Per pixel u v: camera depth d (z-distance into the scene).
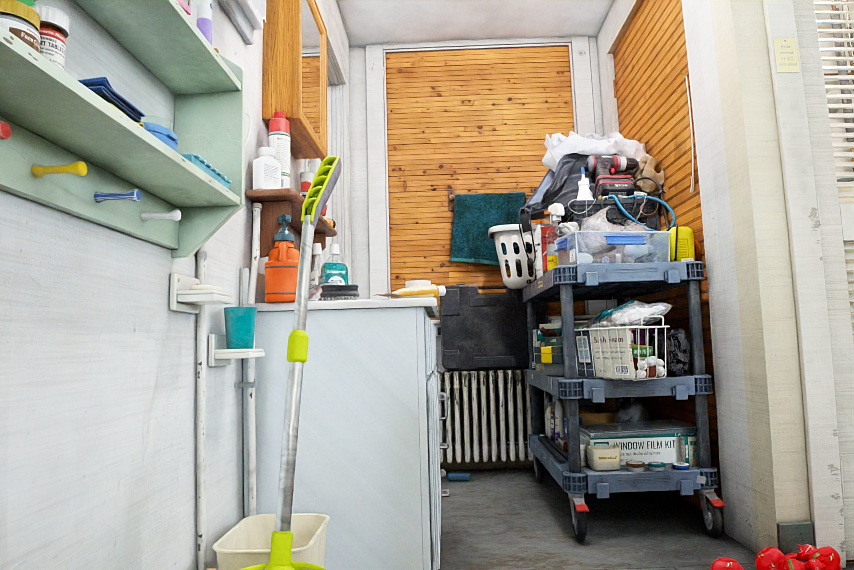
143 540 0.939
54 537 0.721
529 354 2.817
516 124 3.252
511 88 3.272
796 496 1.603
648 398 2.734
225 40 1.389
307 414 1.424
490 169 3.229
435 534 1.402
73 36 0.793
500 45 3.288
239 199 1.083
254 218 1.512
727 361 1.875
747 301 1.737
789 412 1.627
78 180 0.778
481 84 3.280
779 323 1.653
